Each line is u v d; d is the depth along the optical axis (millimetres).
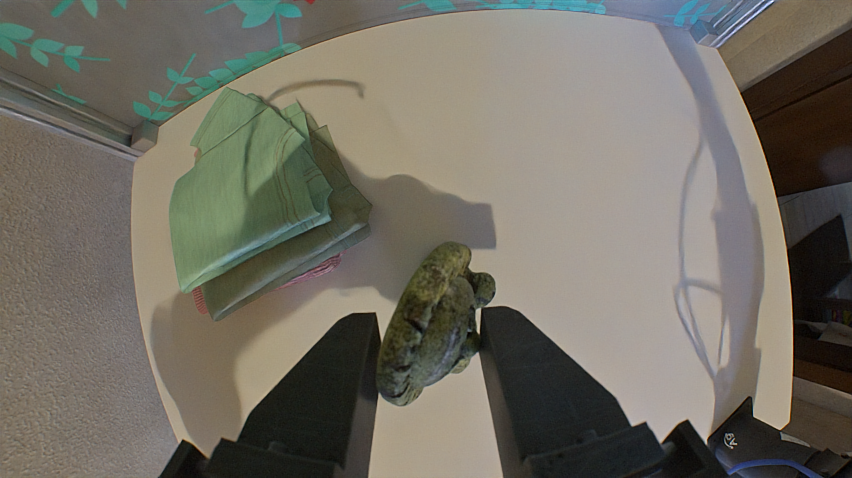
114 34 103
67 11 69
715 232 197
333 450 56
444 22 228
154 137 225
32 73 82
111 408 223
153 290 212
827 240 773
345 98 222
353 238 197
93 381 212
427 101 219
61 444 135
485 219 207
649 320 193
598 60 219
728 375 177
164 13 115
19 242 150
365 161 215
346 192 205
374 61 225
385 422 194
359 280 206
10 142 139
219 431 194
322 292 206
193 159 224
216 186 189
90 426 180
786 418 158
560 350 88
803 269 772
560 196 207
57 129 119
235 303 186
